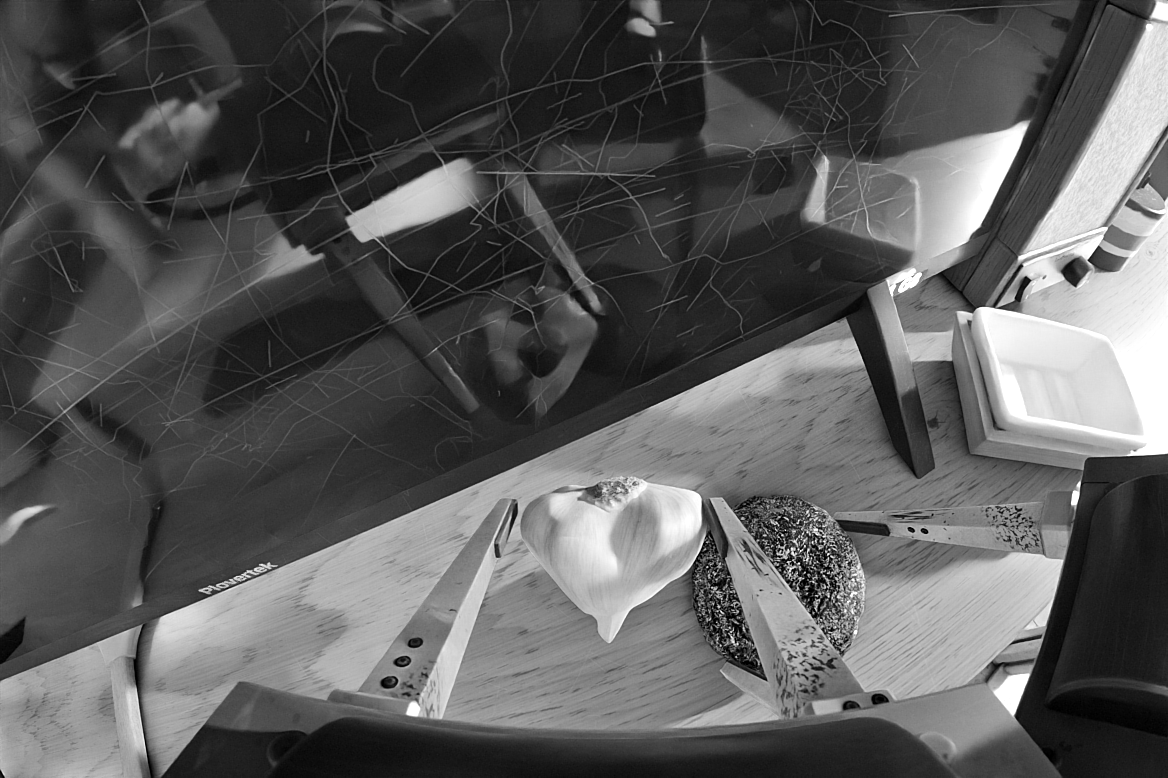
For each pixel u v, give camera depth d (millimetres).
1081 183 203
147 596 157
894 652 190
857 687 78
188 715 194
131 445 103
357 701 73
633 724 189
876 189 162
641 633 213
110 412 93
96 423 92
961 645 184
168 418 105
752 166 131
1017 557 202
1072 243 255
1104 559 75
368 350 123
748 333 203
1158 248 323
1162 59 133
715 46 96
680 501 159
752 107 114
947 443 246
